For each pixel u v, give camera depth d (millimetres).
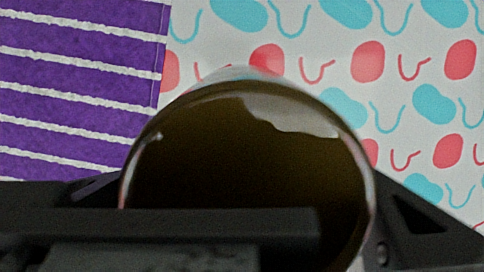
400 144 463
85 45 400
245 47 413
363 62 425
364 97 440
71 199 78
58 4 383
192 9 396
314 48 417
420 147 466
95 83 415
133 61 409
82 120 429
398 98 442
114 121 431
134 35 399
